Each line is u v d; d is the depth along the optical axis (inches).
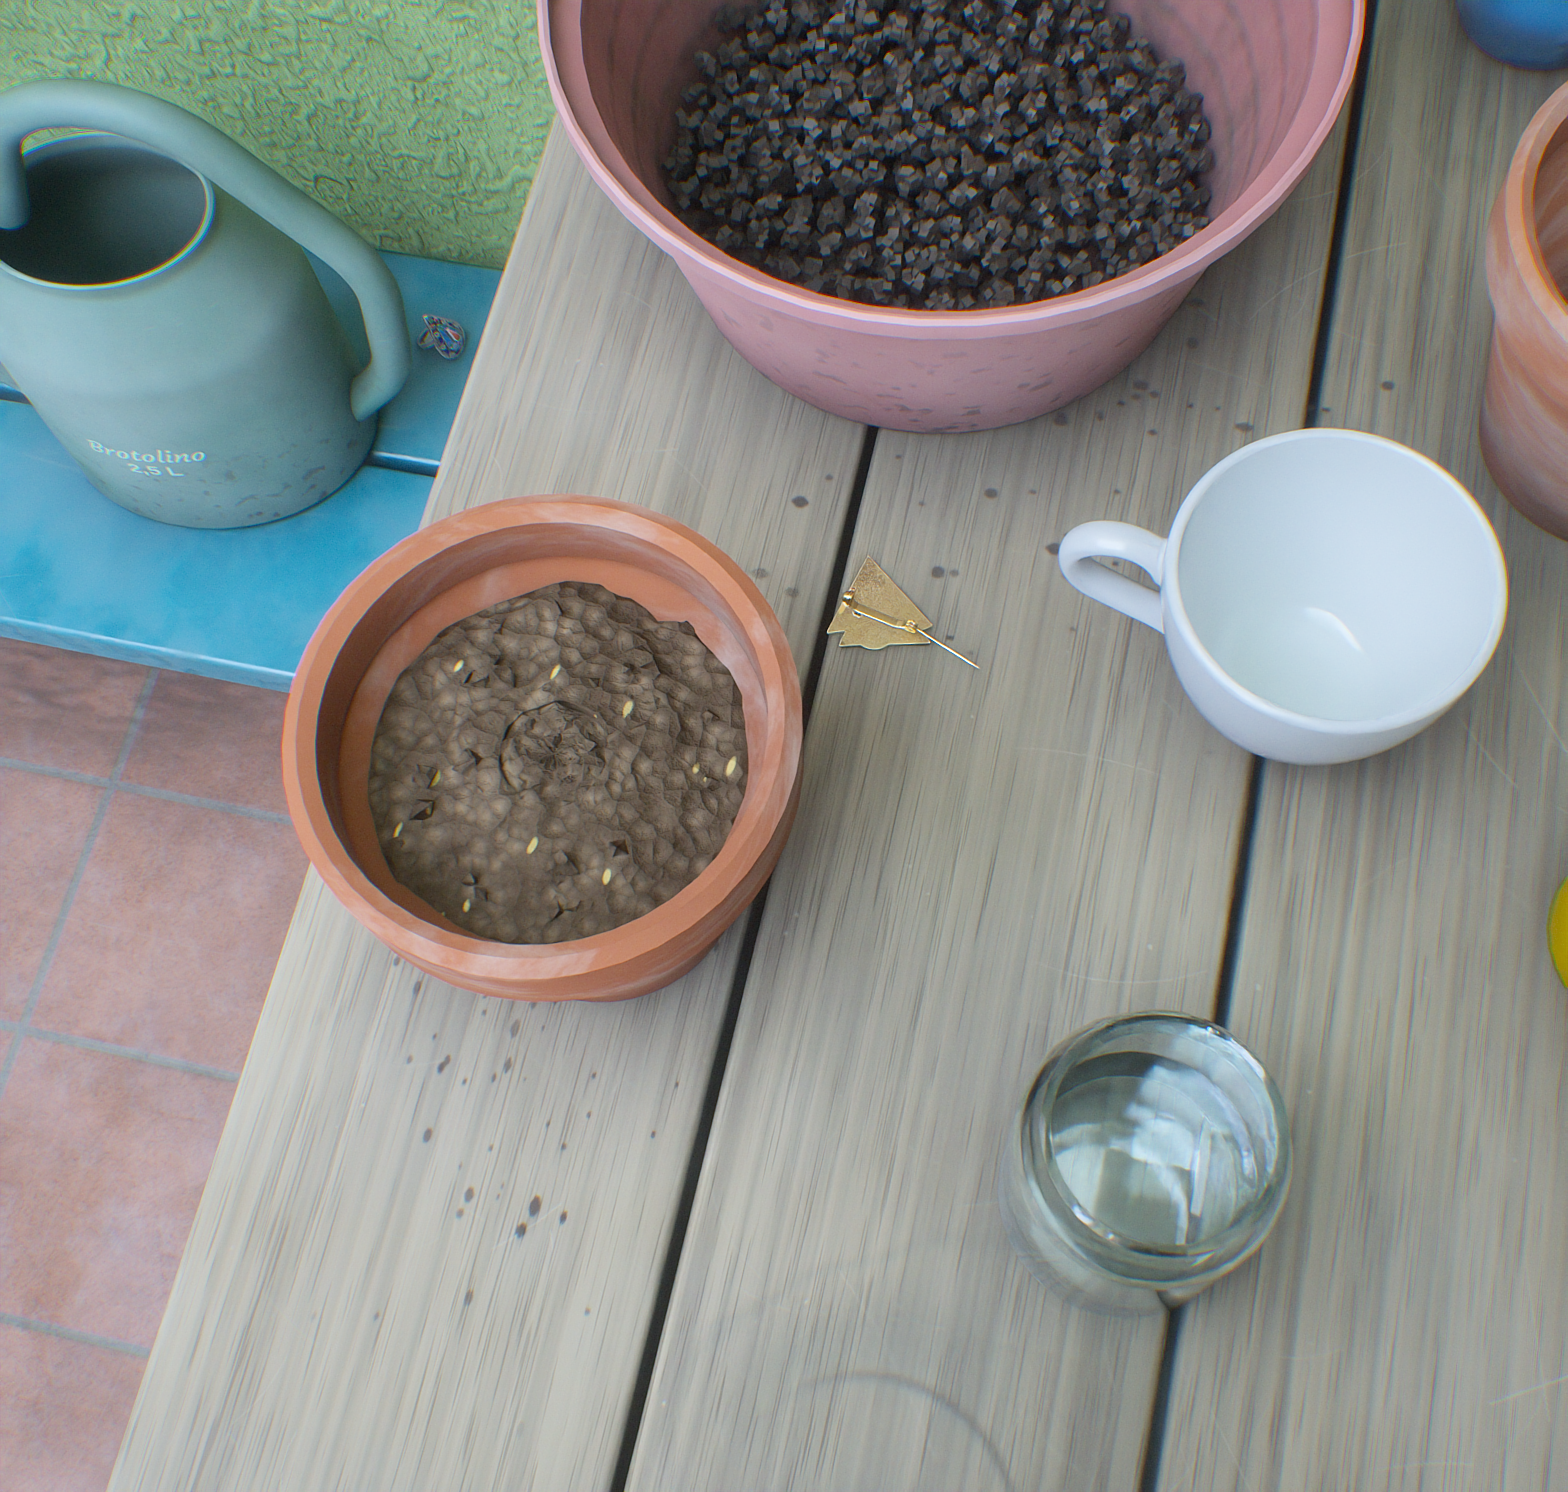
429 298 45.10
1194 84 24.72
